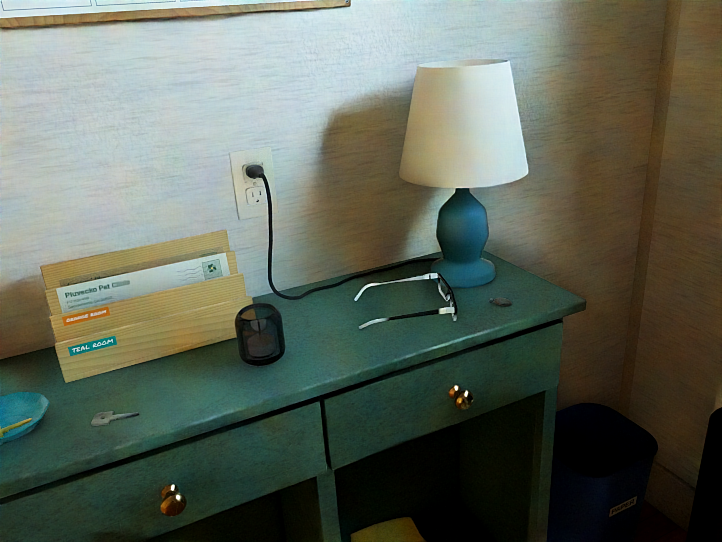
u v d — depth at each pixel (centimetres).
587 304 145.2
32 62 81.2
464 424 133.3
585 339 149.0
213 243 95.4
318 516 91.3
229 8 88.5
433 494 139.1
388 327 90.6
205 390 78.1
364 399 83.9
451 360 88.6
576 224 135.0
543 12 113.4
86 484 70.0
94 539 72.8
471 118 88.4
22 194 85.7
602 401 160.2
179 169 94.0
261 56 93.8
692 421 142.9
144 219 94.1
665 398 148.7
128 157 90.2
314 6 93.7
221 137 95.2
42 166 85.7
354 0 97.3
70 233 90.1
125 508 73.2
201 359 85.5
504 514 126.2
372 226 112.3
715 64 119.2
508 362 94.0
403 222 115.0
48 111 83.8
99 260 88.7
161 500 75.0
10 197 85.2
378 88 104.0
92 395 78.7
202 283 89.4
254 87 94.9
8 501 66.9
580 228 135.9
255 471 79.8
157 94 89.1
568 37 117.7
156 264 92.3
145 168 91.7
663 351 146.1
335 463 85.3
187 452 74.4
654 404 152.3
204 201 97.2
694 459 144.8
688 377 141.2
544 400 103.7
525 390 97.8
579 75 121.8
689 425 144.0
